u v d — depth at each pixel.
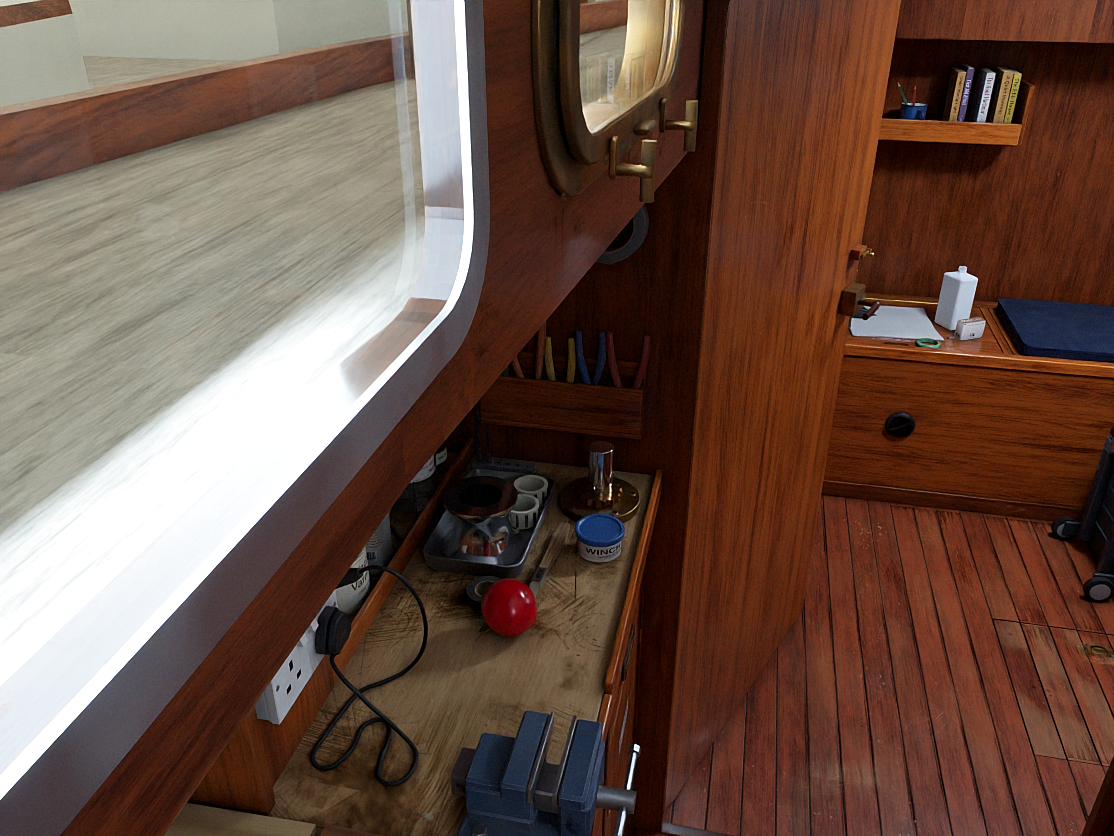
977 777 2.087
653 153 0.710
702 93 1.251
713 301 1.452
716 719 2.134
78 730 0.234
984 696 2.312
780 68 1.427
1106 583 2.608
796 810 2.005
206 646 0.289
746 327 1.607
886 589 2.692
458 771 0.920
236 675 0.322
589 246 0.778
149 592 0.283
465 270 0.501
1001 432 2.916
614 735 1.423
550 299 0.685
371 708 1.028
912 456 3.020
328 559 0.388
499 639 1.182
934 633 2.522
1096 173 3.038
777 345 1.777
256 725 0.898
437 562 1.296
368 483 0.423
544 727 0.925
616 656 1.132
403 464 0.466
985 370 2.835
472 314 0.518
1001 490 3.008
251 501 0.330
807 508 2.323
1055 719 2.245
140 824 0.275
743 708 2.271
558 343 1.473
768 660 2.409
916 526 2.983
